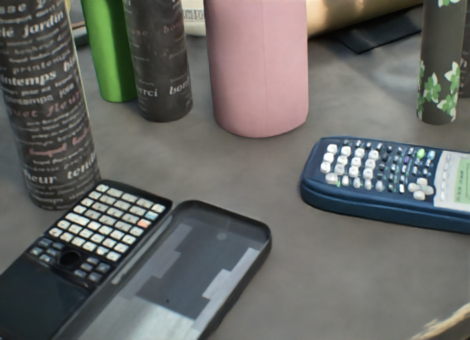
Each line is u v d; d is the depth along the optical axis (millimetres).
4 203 633
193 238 578
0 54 542
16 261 551
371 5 835
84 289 523
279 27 633
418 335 488
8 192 646
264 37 633
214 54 665
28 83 551
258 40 635
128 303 525
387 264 544
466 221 556
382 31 851
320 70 789
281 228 585
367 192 583
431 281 527
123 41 728
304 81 685
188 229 588
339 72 783
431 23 637
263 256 544
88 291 521
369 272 538
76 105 587
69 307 509
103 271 536
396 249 556
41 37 537
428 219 566
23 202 633
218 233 581
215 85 687
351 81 766
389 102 728
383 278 532
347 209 587
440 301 510
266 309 515
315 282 534
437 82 664
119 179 651
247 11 620
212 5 635
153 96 707
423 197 572
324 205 594
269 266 550
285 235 578
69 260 548
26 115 568
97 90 785
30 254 557
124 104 757
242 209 607
